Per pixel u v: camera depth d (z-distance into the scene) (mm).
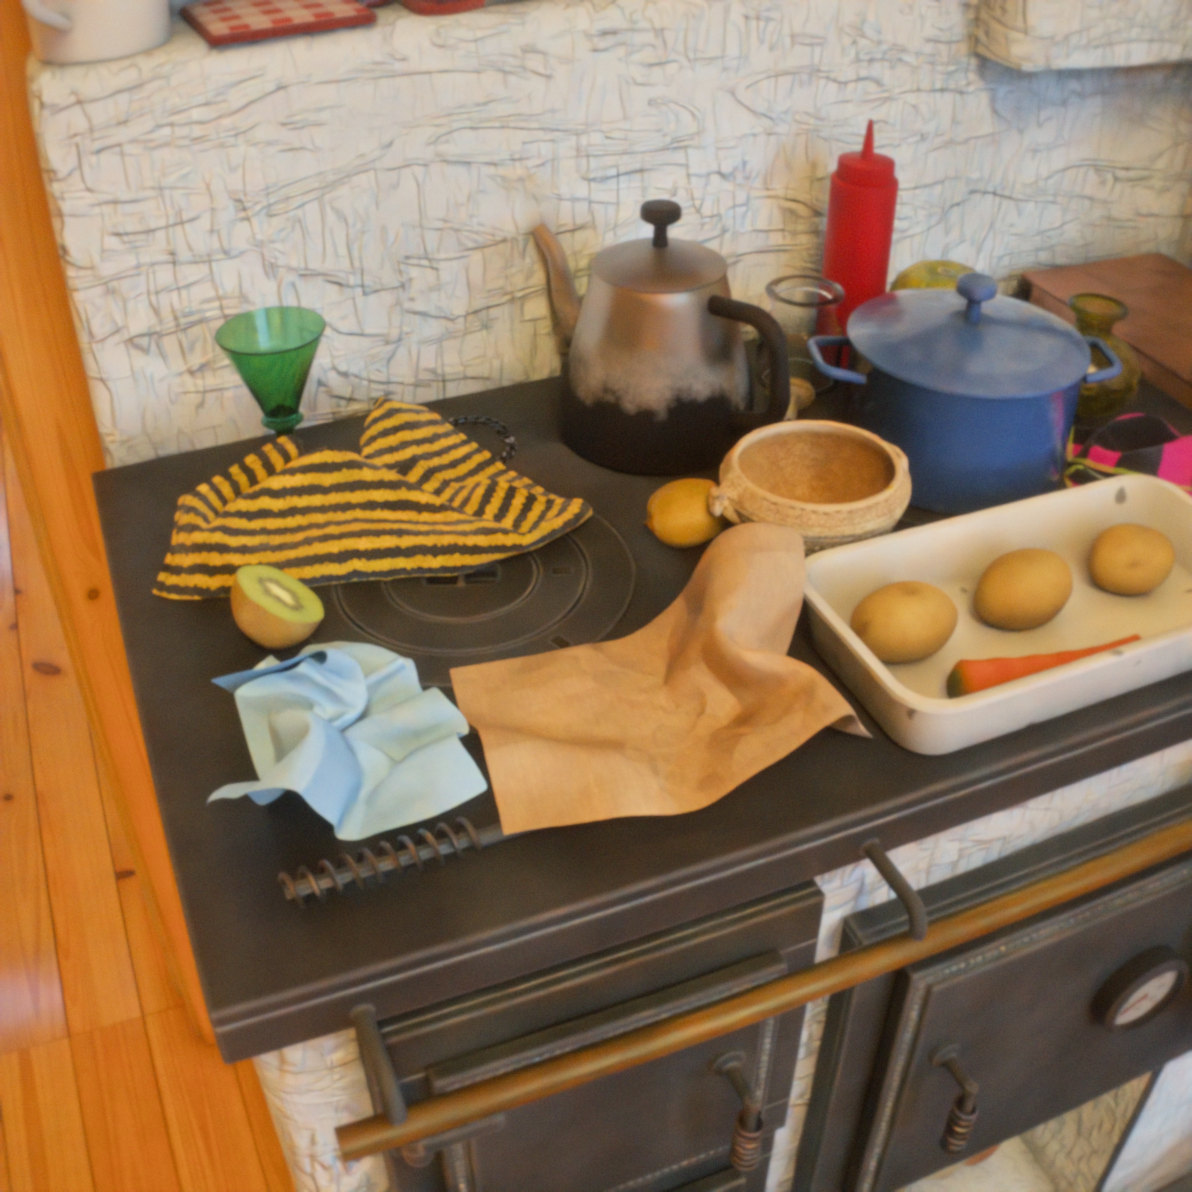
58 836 1867
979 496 934
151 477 997
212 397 1014
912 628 784
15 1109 1507
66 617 1212
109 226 909
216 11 918
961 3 1064
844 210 1047
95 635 1216
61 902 1769
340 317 1020
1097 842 855
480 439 1037
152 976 1674
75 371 1070
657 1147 799
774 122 1066
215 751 759
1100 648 802
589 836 708
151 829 1368
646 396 958
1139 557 844
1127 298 1200
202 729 773
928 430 914
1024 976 858
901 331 939
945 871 829
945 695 792
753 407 1025
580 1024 714
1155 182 1259
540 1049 702
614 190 1048
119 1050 1581
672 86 1015
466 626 851
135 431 1004
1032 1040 922
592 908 675
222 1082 1550
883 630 786
